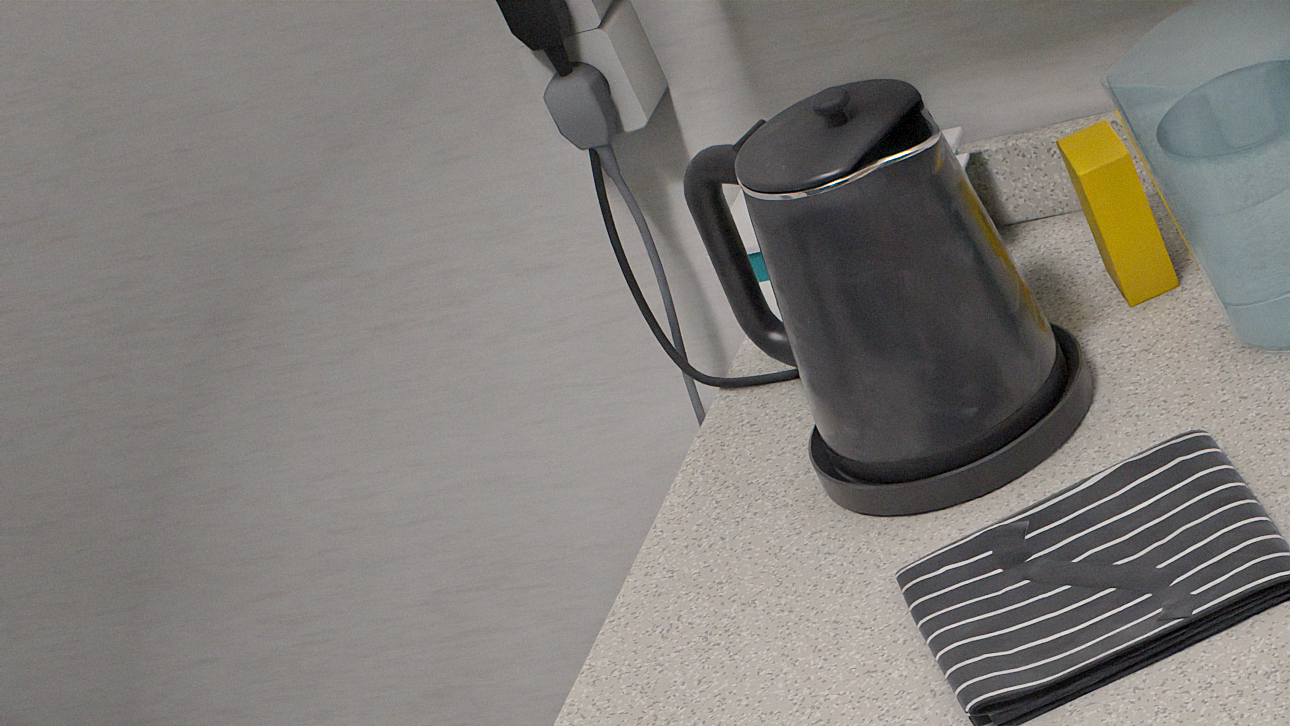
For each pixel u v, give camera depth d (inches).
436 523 105.78
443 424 103.27
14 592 111.39
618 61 91.66
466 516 105.35
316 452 105.00
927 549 82.20
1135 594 76.92
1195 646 75.17
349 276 100.52
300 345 102.52
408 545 106.58
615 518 104.17
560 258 98.54
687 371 93.05
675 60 93.59
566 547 105.29
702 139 95.01
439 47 94.92
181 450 106.09
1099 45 90.59
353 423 103.98
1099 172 85.85
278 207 99.50
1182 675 74.48
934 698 77.12
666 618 83.91
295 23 95.41
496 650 108.57
